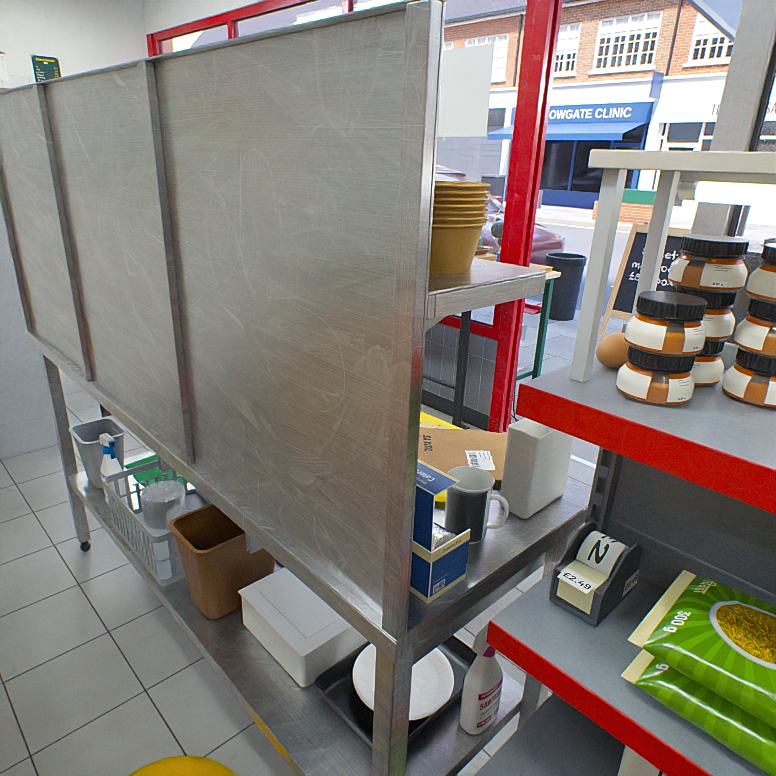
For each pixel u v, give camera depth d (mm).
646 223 5071
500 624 801
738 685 598
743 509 788
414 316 583
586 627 801
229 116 770
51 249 1546
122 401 1401
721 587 721
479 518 915
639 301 621
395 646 746
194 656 1819
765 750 595
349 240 651
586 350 672
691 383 622
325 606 1409
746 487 516
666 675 672
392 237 600
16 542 2312
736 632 643
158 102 908
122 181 1086
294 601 1421
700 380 673
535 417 666
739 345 633
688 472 551
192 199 900
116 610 1989
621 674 693
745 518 788
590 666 739
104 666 1773
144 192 1025
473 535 924
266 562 1542
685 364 611
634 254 5123
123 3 5130
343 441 752
